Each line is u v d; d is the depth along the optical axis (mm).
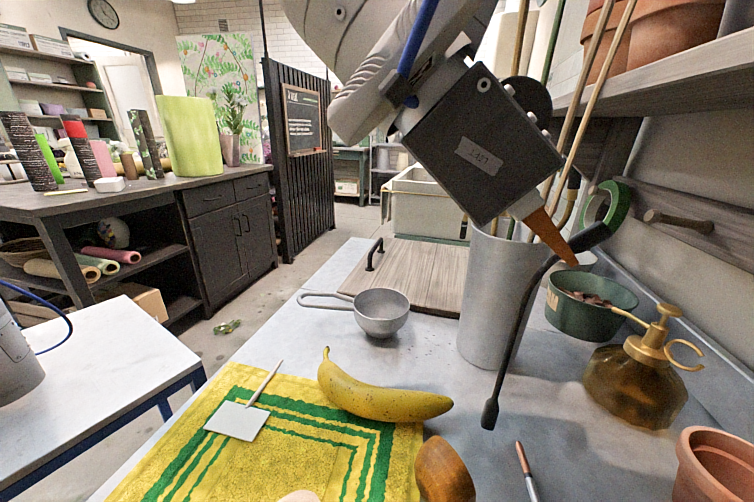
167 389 511
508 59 1730
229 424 297
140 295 1402
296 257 2669
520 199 152
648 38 315
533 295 343
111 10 3776
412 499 245
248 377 358
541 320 493
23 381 469
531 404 339
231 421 300
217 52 2006
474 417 322
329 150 3035
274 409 318
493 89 135
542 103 152
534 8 1779
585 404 342
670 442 304
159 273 1744
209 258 1699
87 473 994
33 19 3138
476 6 120
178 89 4784
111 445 1078
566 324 455
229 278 1885
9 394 455
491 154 145
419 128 149
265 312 1873
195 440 284
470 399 344
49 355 552
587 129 576
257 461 268
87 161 1210
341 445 285
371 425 305
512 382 369
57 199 1054
